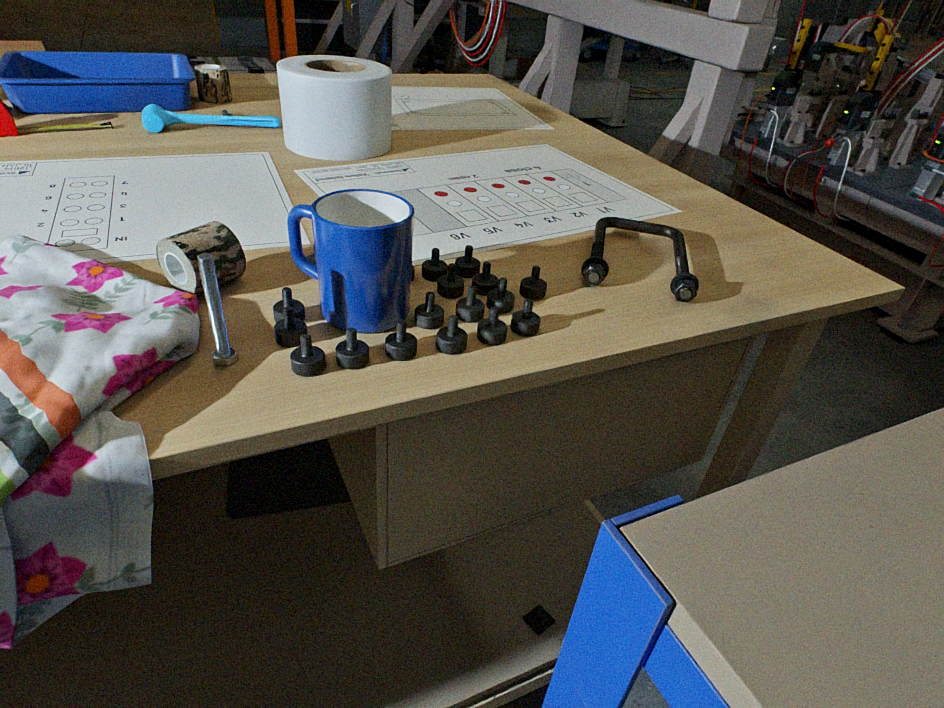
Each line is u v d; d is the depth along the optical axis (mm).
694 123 1639
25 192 657
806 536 303
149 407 406
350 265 457
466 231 681
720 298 608
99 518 372
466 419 612
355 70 861
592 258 597
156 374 424
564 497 783
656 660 288
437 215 710
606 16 1878
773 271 671
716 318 574
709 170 1730
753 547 294
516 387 480
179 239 494
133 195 676
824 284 657
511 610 1022
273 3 3786
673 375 730
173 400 413
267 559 1058
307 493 1179
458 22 4344
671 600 266
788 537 301
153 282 534
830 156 2460
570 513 1204
